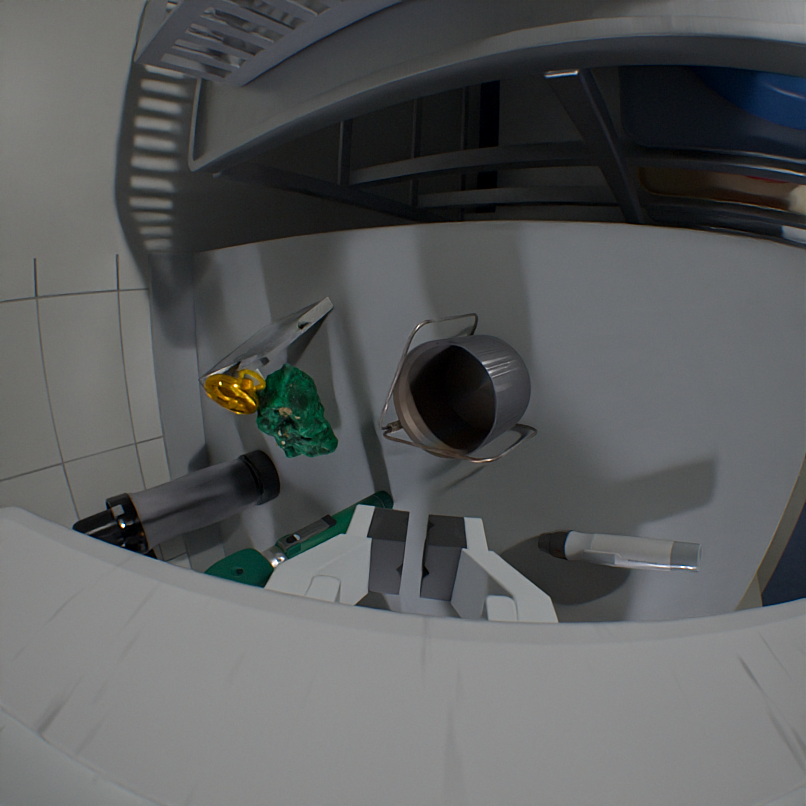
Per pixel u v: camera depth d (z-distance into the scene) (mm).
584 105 187
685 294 160
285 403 277
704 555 172
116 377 413
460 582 88
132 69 313
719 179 374
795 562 703
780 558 733
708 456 166
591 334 195
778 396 139
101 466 414
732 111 232
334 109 227
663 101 271
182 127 395
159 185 399
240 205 498
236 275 393
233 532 534
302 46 228
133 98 331
